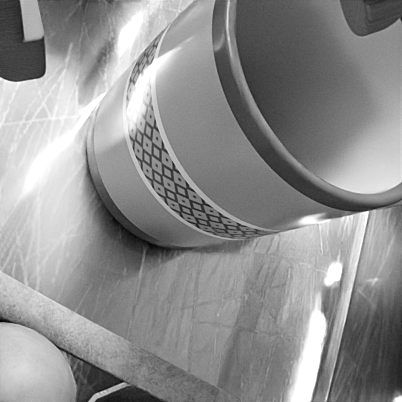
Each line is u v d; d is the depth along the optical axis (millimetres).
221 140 194
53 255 257
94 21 290
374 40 241
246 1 240
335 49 254
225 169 201
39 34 69
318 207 198
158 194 235
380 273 319
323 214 205
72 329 221
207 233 244
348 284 331
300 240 324
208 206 222
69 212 265
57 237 260
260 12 249
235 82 180
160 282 279
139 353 231
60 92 274
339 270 333
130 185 245
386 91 243
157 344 272
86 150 275
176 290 283
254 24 257
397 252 316
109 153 251
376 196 199
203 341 284
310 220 213
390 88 242
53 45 277
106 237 271
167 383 234
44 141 265
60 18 281
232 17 184
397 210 330
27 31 69
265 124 181
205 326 286
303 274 321
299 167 184
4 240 248
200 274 290
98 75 285
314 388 309
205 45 190
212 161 202
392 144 235
